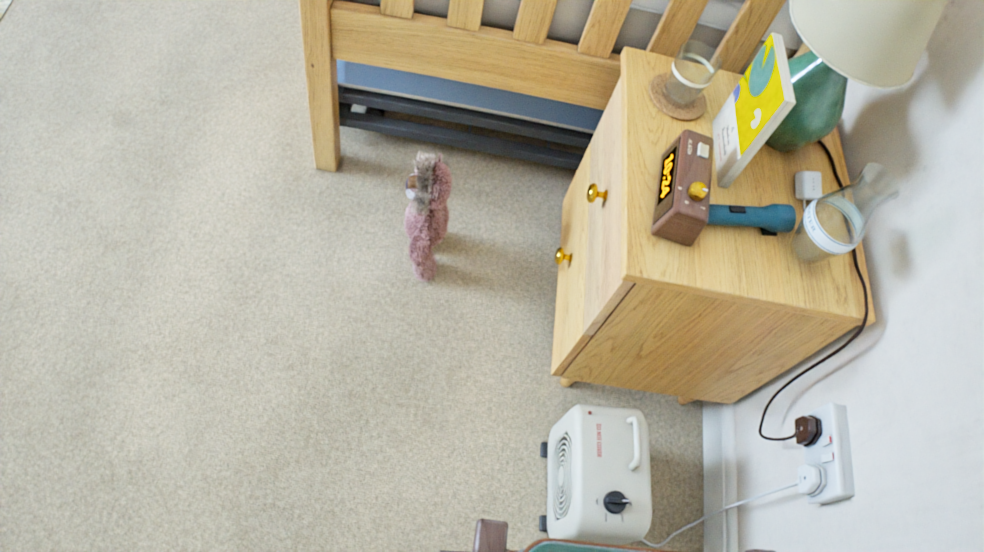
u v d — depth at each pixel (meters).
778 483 1.105
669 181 0.885
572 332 1.160
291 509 1.224
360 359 1.382
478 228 1.571
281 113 1.642
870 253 0.962
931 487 0.749
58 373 1.263
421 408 1.354
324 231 1.507
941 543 0.713
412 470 1.294
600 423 1.149
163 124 1.577
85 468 1.191
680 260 0.888
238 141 1.585
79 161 1.494
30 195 1.434
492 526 0.798
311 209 1.528
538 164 1.685
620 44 1.204
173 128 1.576
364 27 1.182
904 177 0.903
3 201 1.416
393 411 1.342
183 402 1.282
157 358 1.314
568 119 1.460
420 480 1.287
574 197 1.346
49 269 1.360
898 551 0.781
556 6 1.145
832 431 0.938
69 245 1.394
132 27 1.710
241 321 1.379
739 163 0.906
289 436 1.287
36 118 1.532
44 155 1.487
